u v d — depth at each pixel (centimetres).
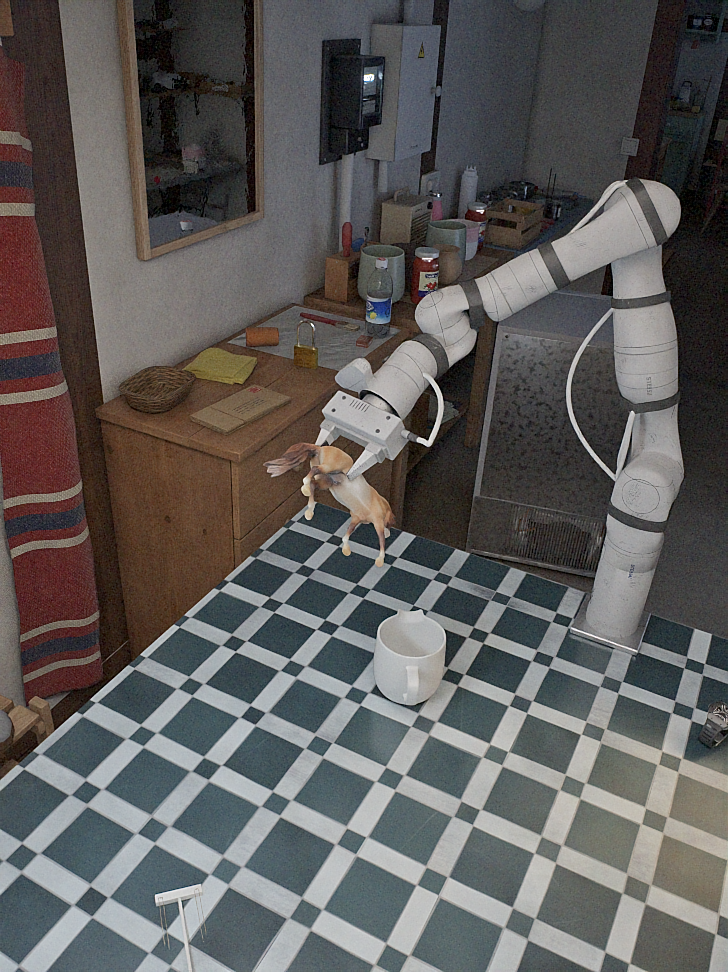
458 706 129.0
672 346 120.4
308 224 252.3
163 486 191.9
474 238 299.4
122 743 119.3
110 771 115.0
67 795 111.2
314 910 99.1
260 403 192.3
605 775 118.7
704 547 303.5
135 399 186.0
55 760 116.0
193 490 187.8
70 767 115.1
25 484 168.8
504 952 95.8
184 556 199.9
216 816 109.7
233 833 107.7
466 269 295.0
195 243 205.4
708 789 117.3
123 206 179.1
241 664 134.4
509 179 419.2
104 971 91.4
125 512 202.7
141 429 184.9
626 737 125.0
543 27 399.1
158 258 194.5
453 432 371.3
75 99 158.7
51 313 158.1
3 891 98.8
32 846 104.3
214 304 220.1
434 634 129.7
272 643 139.0
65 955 92.7
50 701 204.3
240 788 113.8
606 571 138.4
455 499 323.3
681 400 414.0
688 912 100.9
